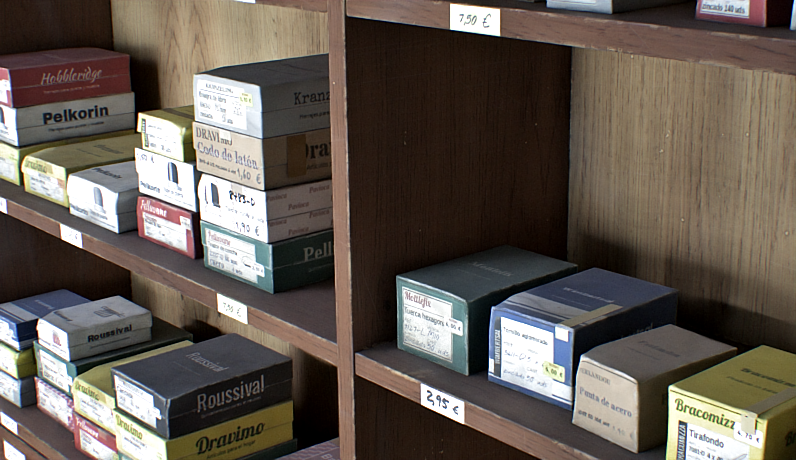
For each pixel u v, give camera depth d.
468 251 1.161
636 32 0.804
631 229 1.180
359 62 1.040
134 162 1.570
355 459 1.124
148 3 1.768
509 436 0.966
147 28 1.783
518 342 1.004
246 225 1.255
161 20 1.750
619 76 1.157
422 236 1.122
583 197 1.218
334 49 1.038
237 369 1.492
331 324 1.164
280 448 1.531
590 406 0.939
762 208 1.067
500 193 1.172
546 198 1.212
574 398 0.975
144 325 1.711
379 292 1.103
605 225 1.203
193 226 1.347
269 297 1.237
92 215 1.494
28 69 1.649
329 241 1.278
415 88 1.083
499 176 1.167
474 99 1.128
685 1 0.900
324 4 1.041
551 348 0.979
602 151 1.189
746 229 1.083
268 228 1.230
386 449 1.145
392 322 1.120
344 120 1.046
